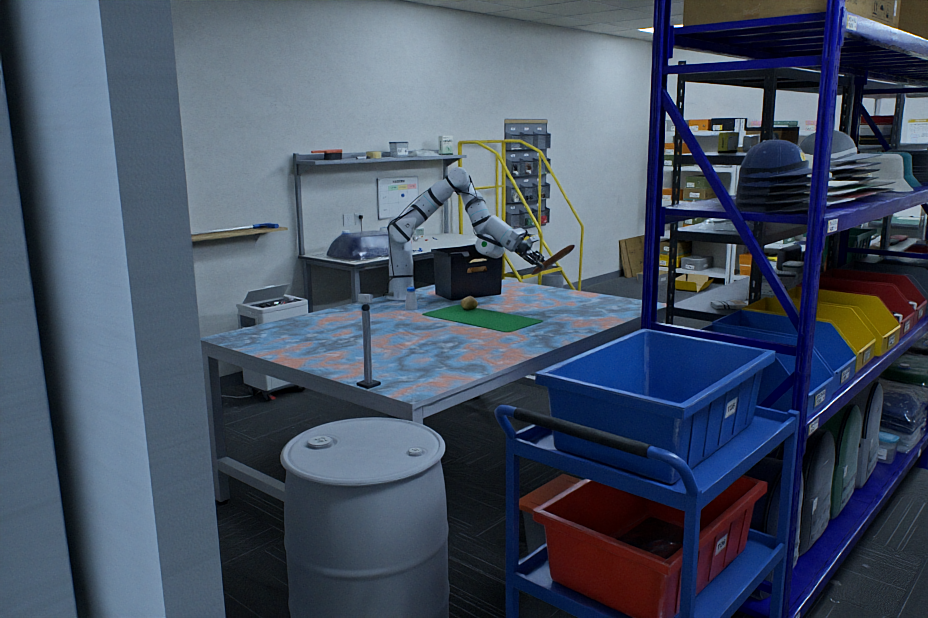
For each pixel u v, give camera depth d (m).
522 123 6.987
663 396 2.195
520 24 6.779
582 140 7.762
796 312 2.076
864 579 2.831
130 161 0.371
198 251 4.754
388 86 5.729
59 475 0.492
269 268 5.161
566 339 3.225
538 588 1.906
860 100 3.679
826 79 1.914
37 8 0.394
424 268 5.946
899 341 2.967
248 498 3.500
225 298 4.941
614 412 1.731
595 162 7.999
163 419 0.403
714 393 1.711
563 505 1.995
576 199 7.827
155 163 0.381
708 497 1.618
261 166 5.007
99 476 0.448
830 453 2.677
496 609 2.672
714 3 2.142
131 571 0.440
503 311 3.734
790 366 2.410
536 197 7.222
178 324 0.402
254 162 4.963
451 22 6.133
